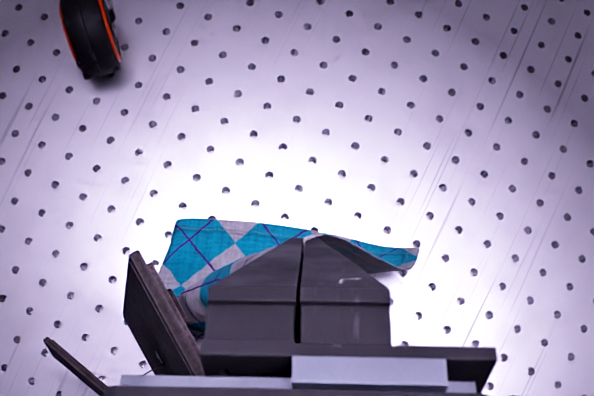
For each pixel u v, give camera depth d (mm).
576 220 492
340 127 493
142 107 497
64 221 503
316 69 491
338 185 496
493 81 492
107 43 441
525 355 499
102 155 500
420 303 499
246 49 492
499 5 484
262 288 184
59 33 495
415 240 497
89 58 446
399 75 490
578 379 499
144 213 501
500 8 484
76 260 505
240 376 182
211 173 498
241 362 175
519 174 491
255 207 510
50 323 508
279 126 495
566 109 487
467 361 167
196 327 461
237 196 499
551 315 497
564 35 483
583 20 482
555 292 496
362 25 488
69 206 502
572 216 492
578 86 486
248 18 490
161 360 425
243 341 174
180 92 495
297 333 202
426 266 497
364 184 495
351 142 494
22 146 501
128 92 496
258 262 217
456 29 486
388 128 492
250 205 499
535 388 500
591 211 491
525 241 494
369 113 492
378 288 181
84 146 500
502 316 498
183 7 491
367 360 168
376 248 493
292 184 497
